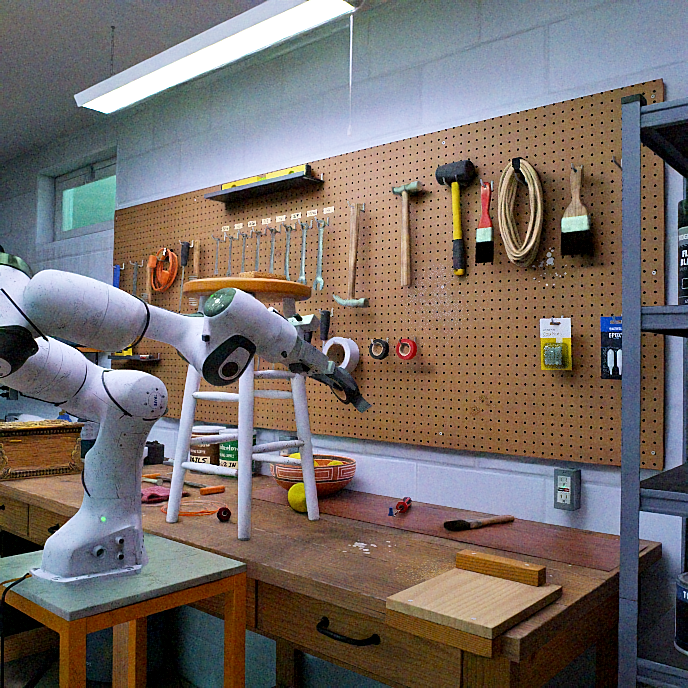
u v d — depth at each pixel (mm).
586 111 1725
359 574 1329
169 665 2836
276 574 1364
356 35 2261
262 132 2549
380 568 1370
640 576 1617
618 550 1509
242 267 2501
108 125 3273
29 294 1054
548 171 1789
